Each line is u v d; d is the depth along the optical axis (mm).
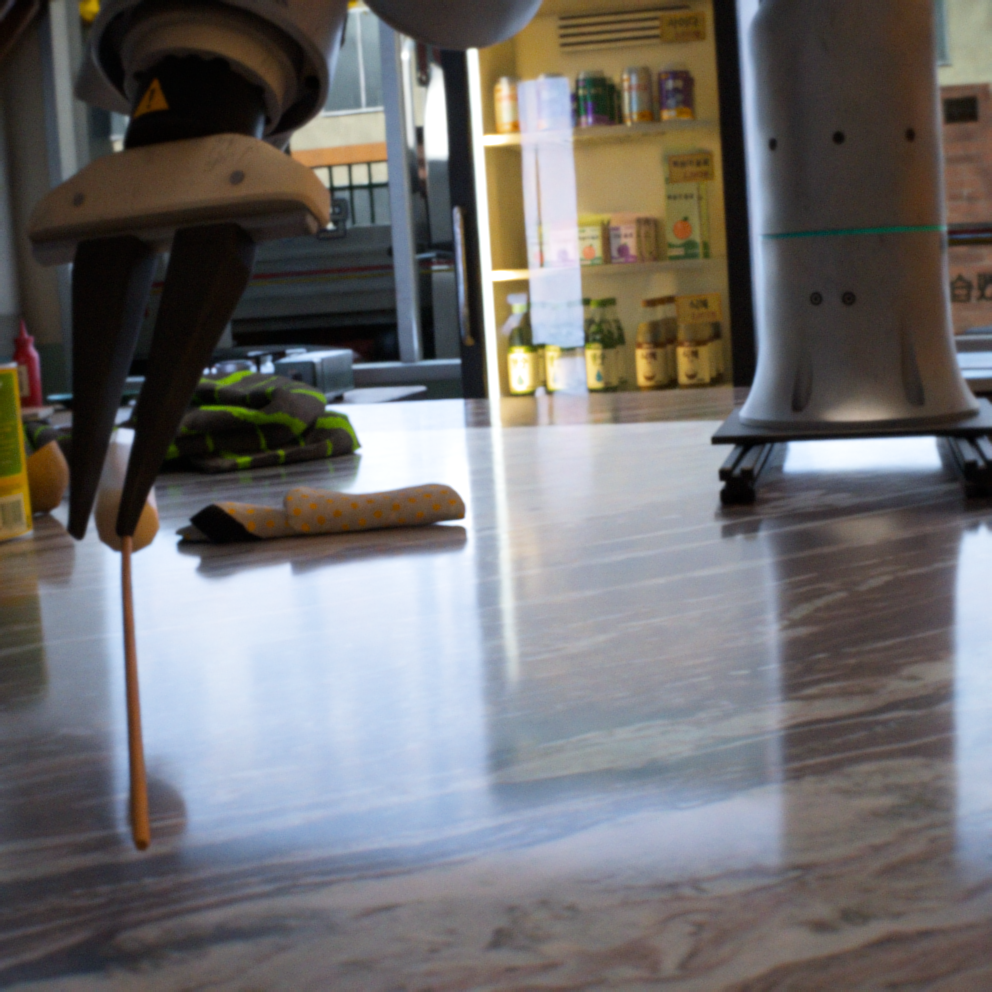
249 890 351
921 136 967
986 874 330
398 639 594
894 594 613
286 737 472
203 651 594
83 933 331
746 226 3003
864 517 798
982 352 3473
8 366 909
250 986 301
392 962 309
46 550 866
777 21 970
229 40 588
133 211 580
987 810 368
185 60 588
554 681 518
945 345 992
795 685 492
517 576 703
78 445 553
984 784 386
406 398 3275
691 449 1140
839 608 595
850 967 291
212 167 574
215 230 566
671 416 1400
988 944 295
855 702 468
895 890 326
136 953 319
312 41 597
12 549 877
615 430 1309
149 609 681
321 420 1254
